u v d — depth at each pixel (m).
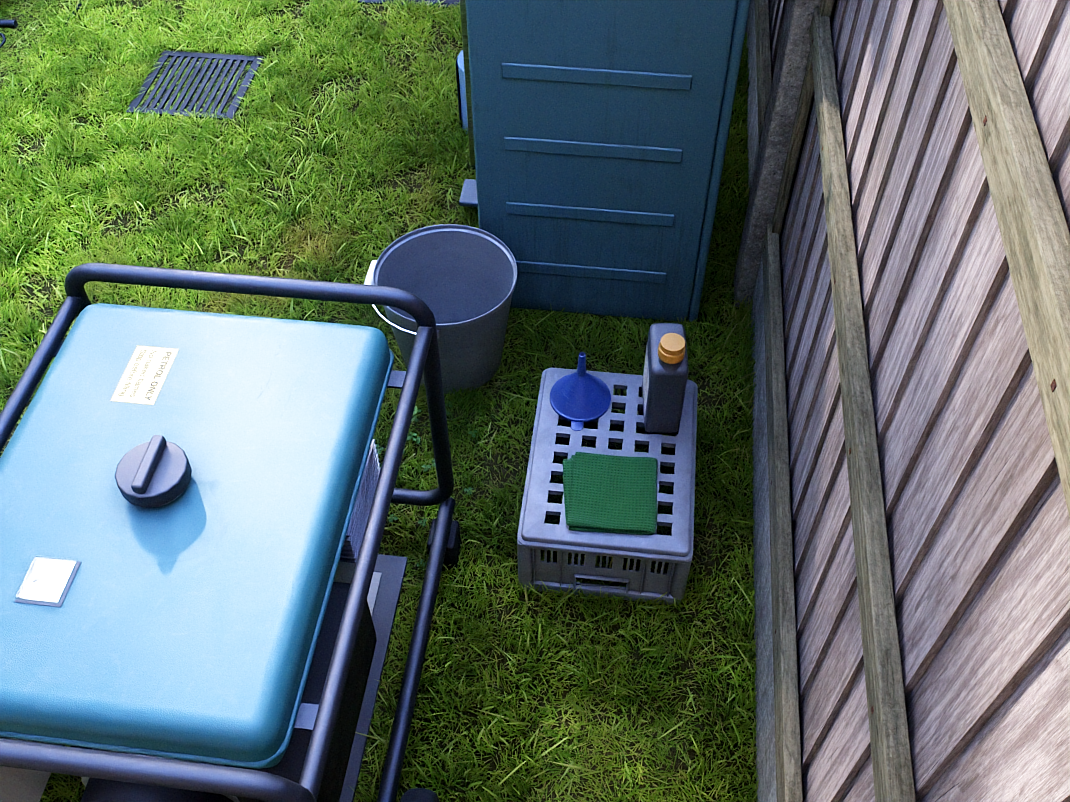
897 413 1.141
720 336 2.263
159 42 2.974
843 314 1.310
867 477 1.147
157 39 3.044
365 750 1.704
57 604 1.189
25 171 2.628
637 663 1.800
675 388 1.797
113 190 2.599
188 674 1.136
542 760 1.666
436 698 1.733
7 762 1.062
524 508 1.816
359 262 2.426
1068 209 0.729
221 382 1.402
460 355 2.064
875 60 1.382
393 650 1.815
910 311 1.117
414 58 2.977
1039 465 0.733
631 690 1.761
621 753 1.700
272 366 1.420
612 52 1.815
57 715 1.114
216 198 2.587
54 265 2.390
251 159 2.644
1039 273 0.694
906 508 1.068
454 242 2.166
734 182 2.614
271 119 2.777
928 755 0.916
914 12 1.217
